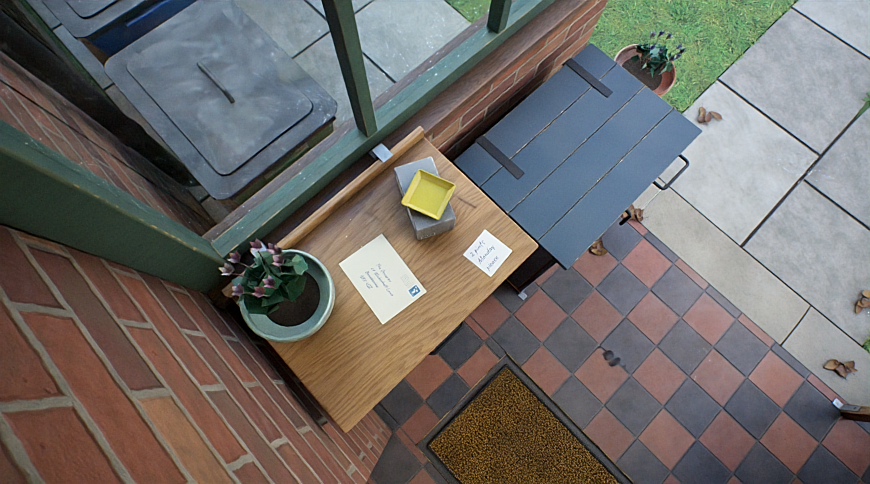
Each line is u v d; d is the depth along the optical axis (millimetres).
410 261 985
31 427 326
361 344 931
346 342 932
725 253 1818
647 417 1628
